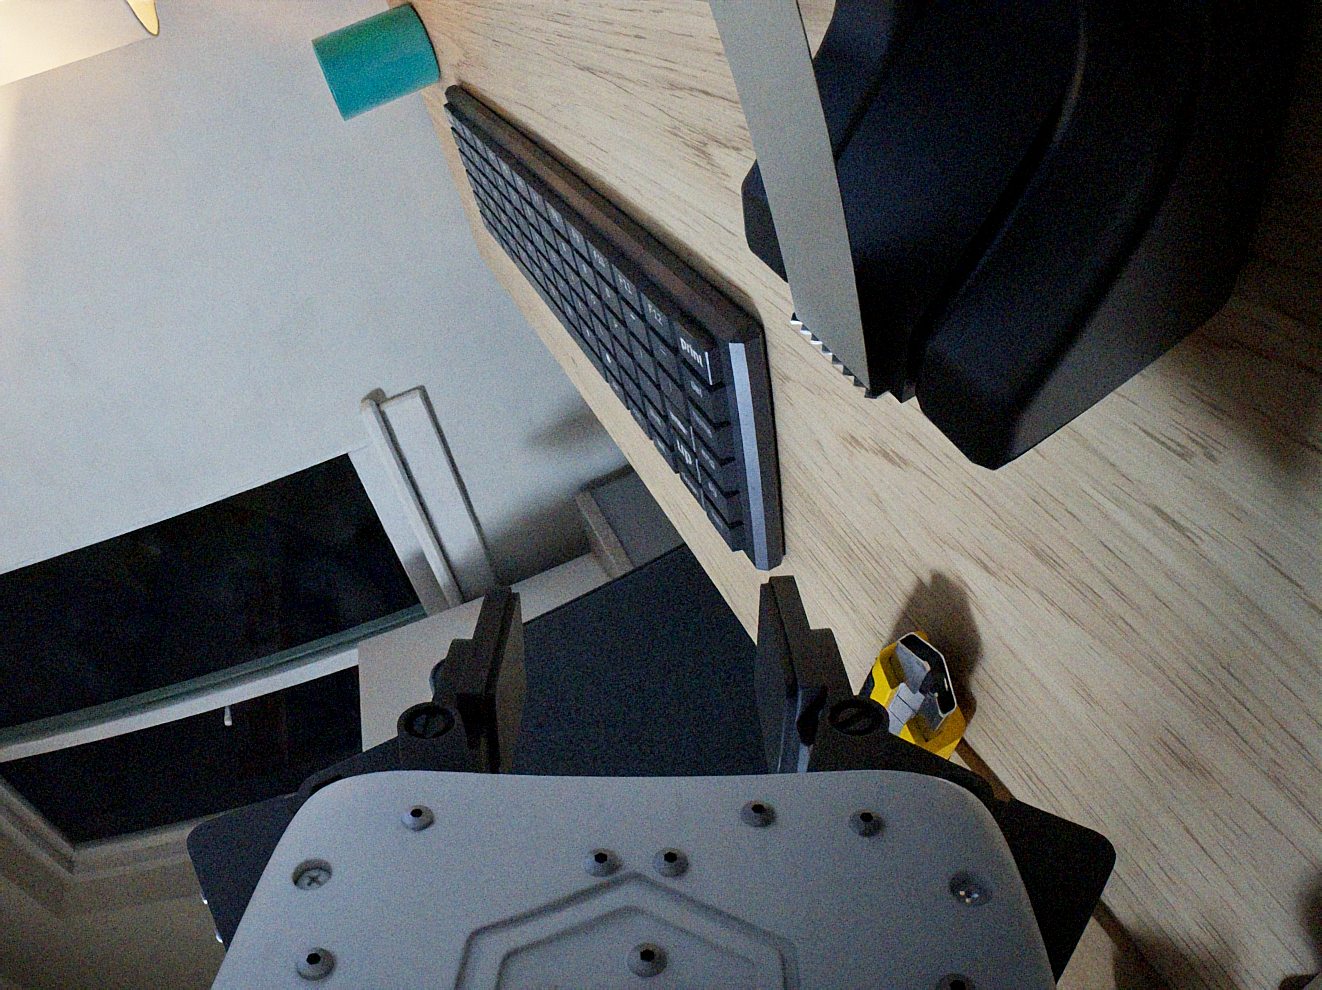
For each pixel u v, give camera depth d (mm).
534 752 698
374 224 982
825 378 235
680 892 76
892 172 101
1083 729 135
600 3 305
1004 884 62
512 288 837
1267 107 63
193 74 902
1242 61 58
